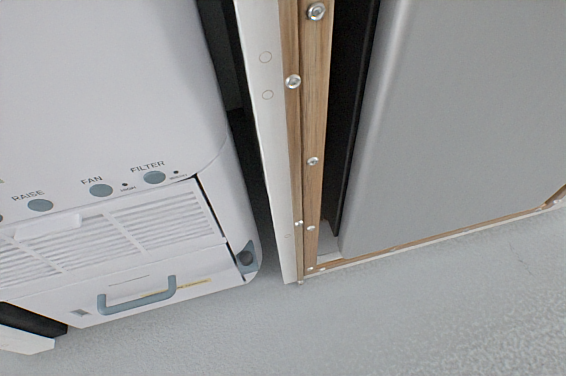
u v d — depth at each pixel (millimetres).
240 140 1024
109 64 275
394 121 375
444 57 316
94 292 586
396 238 679
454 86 352
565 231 810
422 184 515
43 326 695
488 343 697
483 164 512
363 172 456
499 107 402
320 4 250
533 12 299
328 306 756
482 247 803
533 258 781
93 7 241
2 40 235
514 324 712
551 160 561
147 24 272
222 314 763
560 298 733
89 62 268
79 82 277
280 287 786
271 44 278
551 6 298
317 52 286
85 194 375
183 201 436
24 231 392
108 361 728
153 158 356
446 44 304
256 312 760
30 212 377
